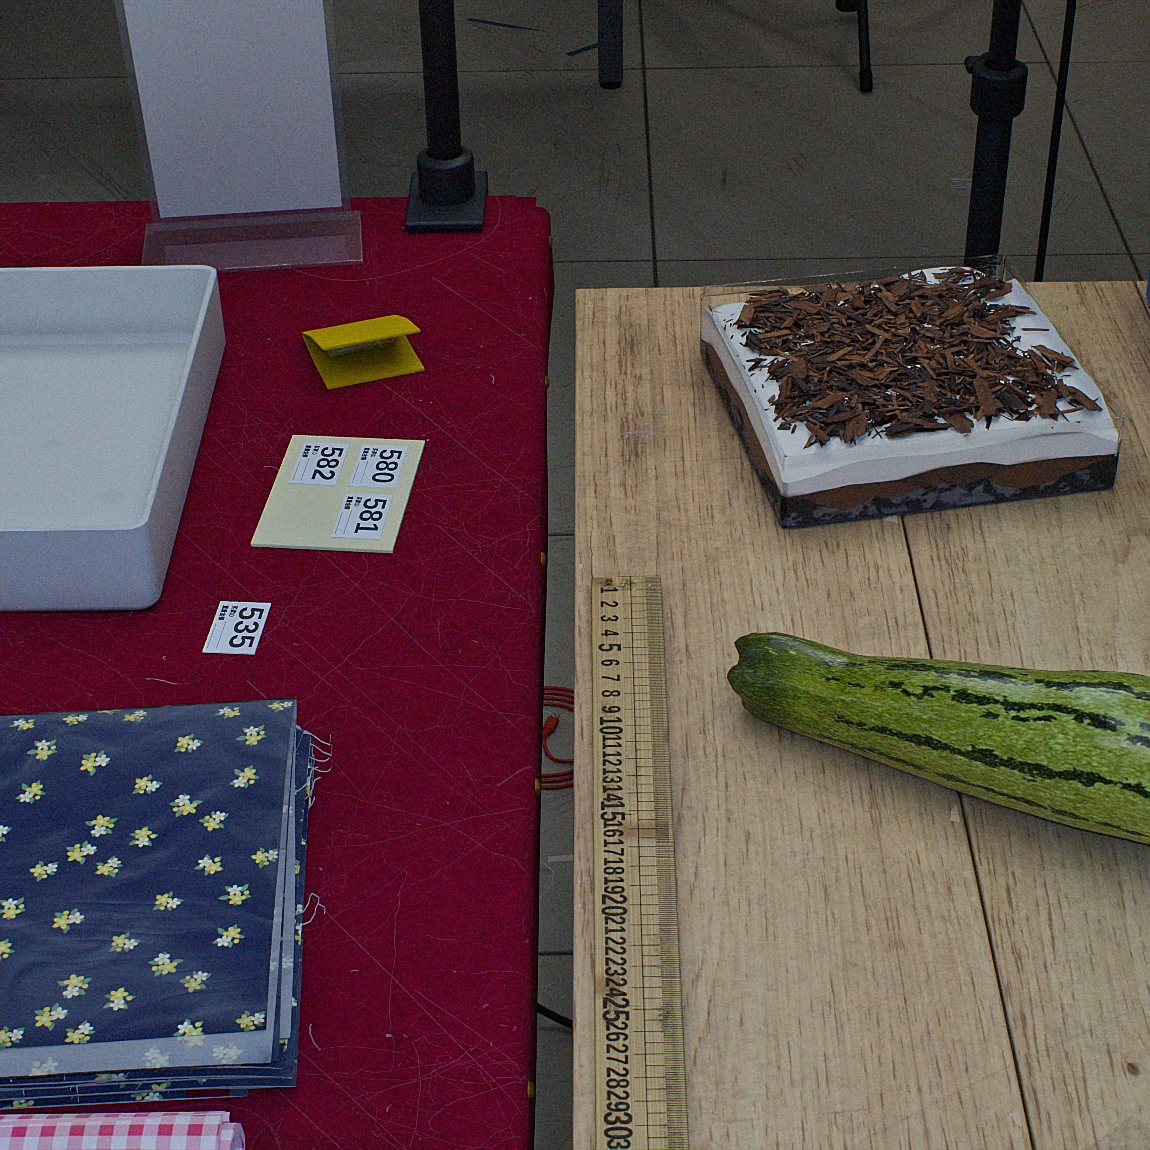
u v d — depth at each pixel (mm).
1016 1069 736
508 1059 734
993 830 824
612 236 2848
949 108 3148
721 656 912
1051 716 794
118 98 3226
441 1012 751
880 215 2884
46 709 887
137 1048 708
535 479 1018
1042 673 815
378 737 869
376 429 1053
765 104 3170
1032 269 2756
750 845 820
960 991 759
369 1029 746
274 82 1153
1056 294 1155
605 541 980
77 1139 668
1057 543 973
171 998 725
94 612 939
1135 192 2925
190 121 1166
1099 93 3181
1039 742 794
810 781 848
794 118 3130
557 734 2045
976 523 987
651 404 1073
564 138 3089
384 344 1107
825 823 829
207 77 1147
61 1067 703
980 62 1548
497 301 1153
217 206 1210
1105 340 1115
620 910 787
